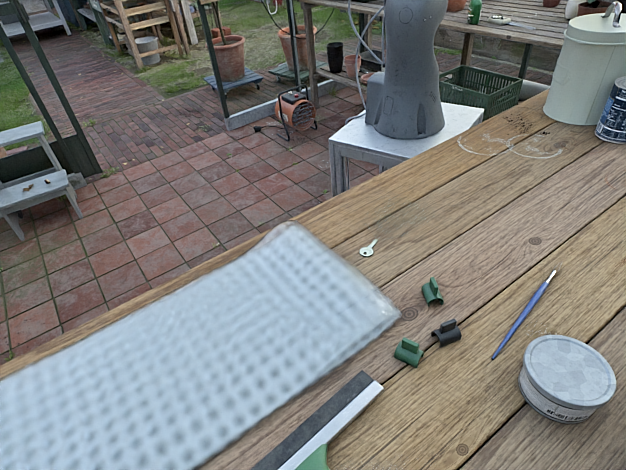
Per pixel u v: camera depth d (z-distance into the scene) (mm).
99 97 4091
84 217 2465
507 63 3671
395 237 714
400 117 1284
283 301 628
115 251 2177
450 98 2289
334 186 1481
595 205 726
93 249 2210
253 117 3238
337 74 3044
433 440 452
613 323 541
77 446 487
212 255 2074
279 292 643
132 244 2208
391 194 813
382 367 526
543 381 440
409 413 477
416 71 1192
